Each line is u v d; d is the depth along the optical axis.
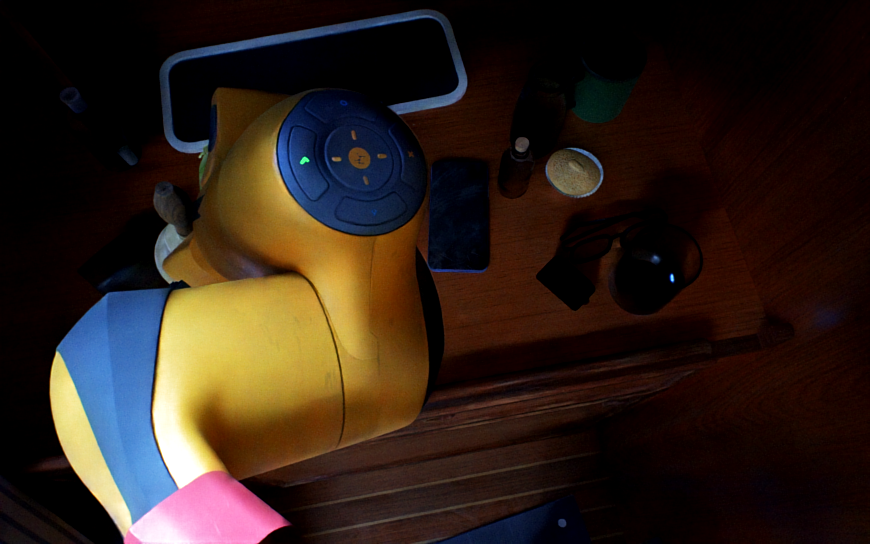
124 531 0.228
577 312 0.732
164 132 0.808
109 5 0.894
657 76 0.857
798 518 0.736
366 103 0.279
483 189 0.780
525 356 0.712
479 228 0.761
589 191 0.778
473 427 0.984
